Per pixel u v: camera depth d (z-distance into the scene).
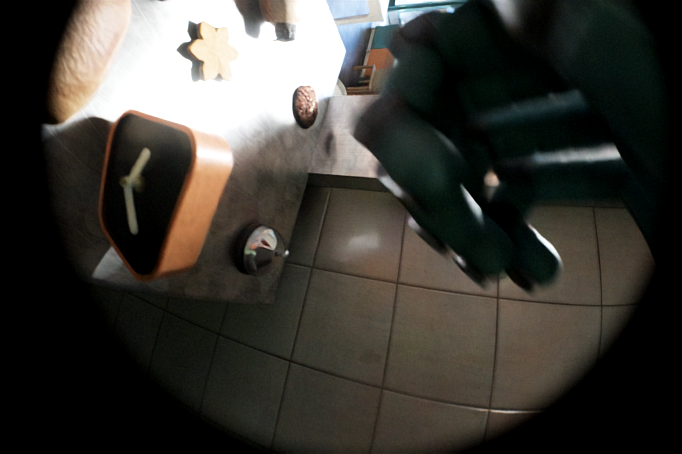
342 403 0.485
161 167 0.218
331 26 0.723
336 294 0.594
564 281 0.490
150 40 0.280
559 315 0.465
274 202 0.517
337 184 0.698
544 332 0.459
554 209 0.559
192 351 0.602
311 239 0.671
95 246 0.230
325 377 0.516
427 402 0.454
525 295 0.499
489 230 0.064
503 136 0.081
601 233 0.509
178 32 0.312
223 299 0.397
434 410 0.444
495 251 0.061
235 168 0.419
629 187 0.067
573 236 0.524
